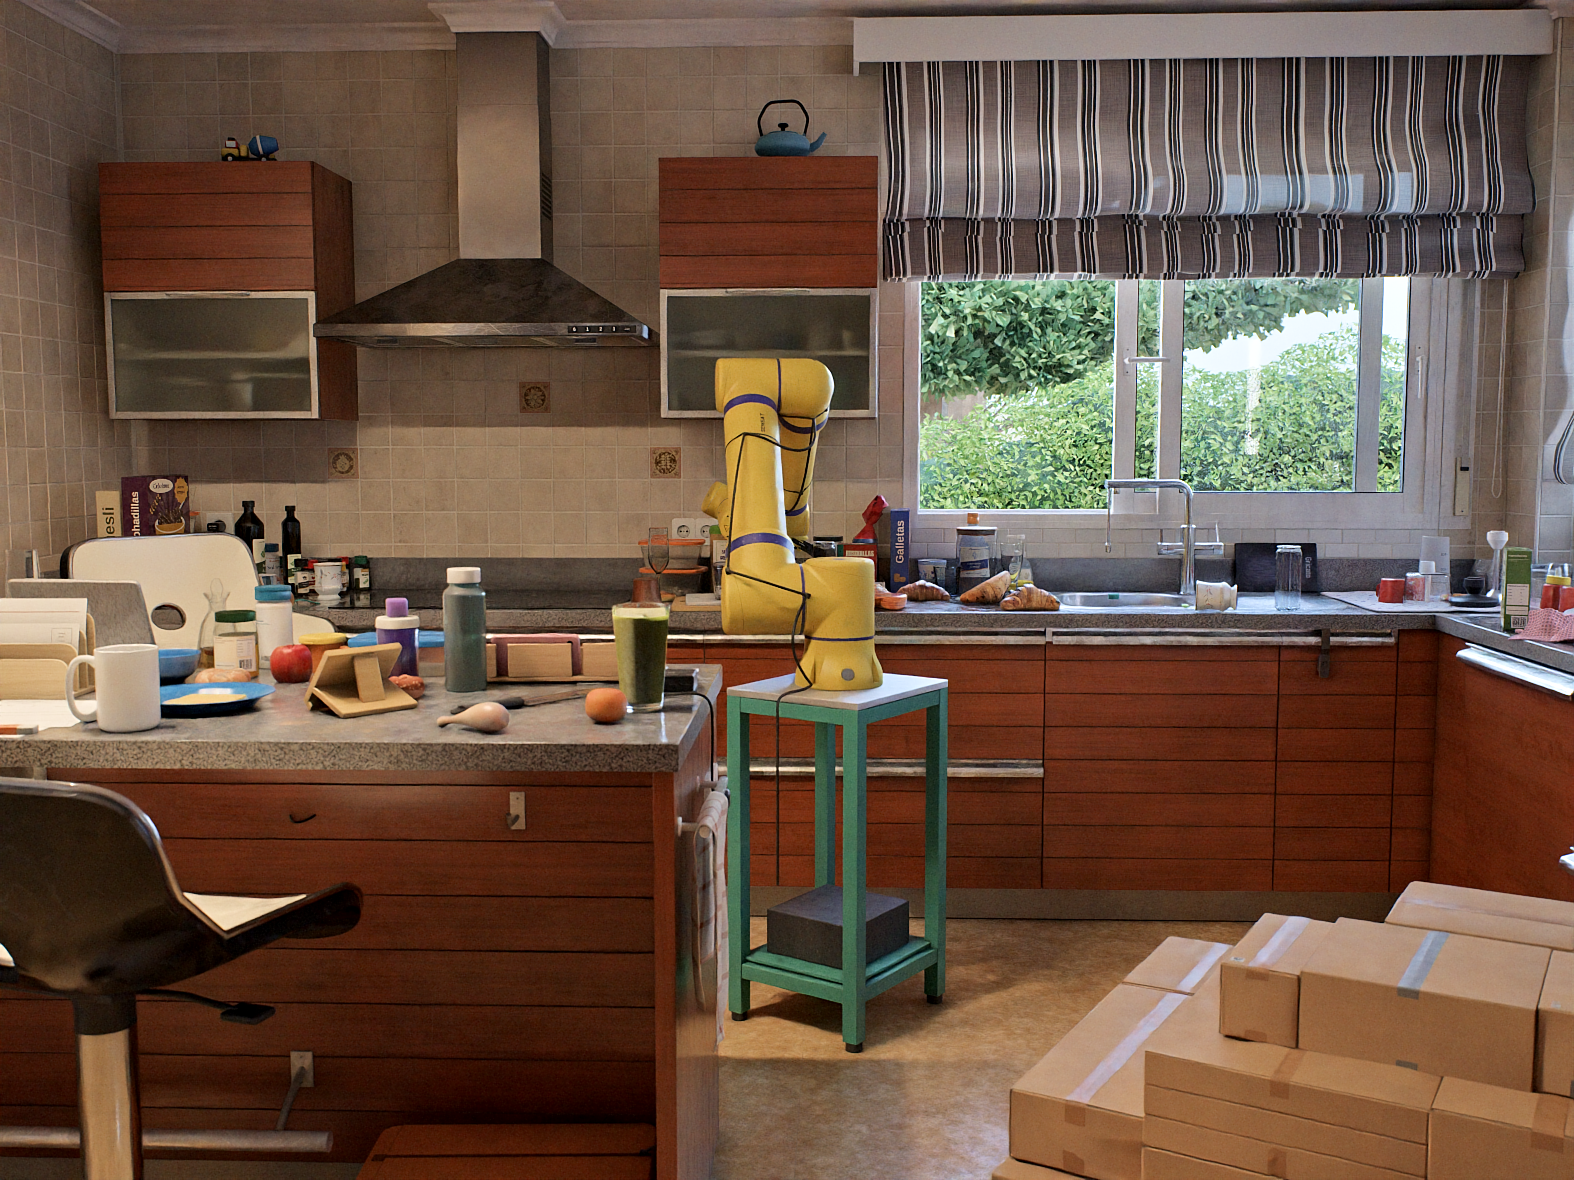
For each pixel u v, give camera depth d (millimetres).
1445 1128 1839
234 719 2254
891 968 3386
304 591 4461
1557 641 3398
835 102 4501
